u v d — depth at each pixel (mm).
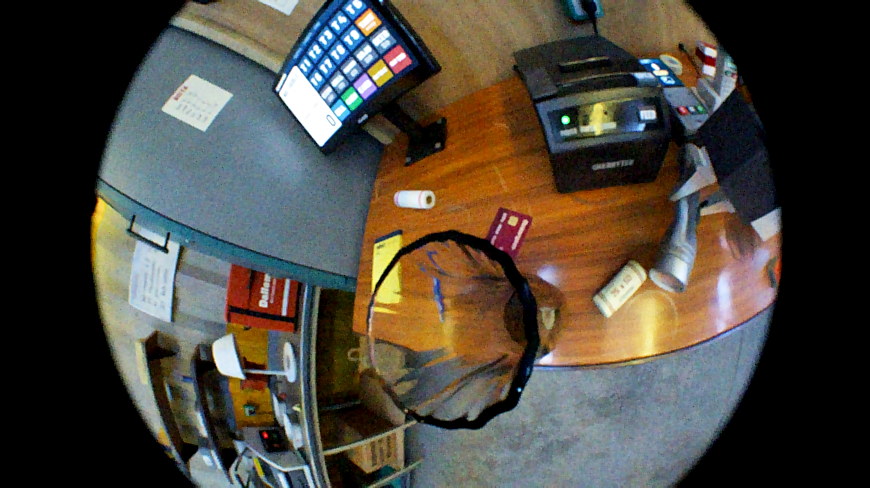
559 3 144
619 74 94
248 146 262
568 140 149
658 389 383
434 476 838
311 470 406
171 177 124
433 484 800
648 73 68
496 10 199
